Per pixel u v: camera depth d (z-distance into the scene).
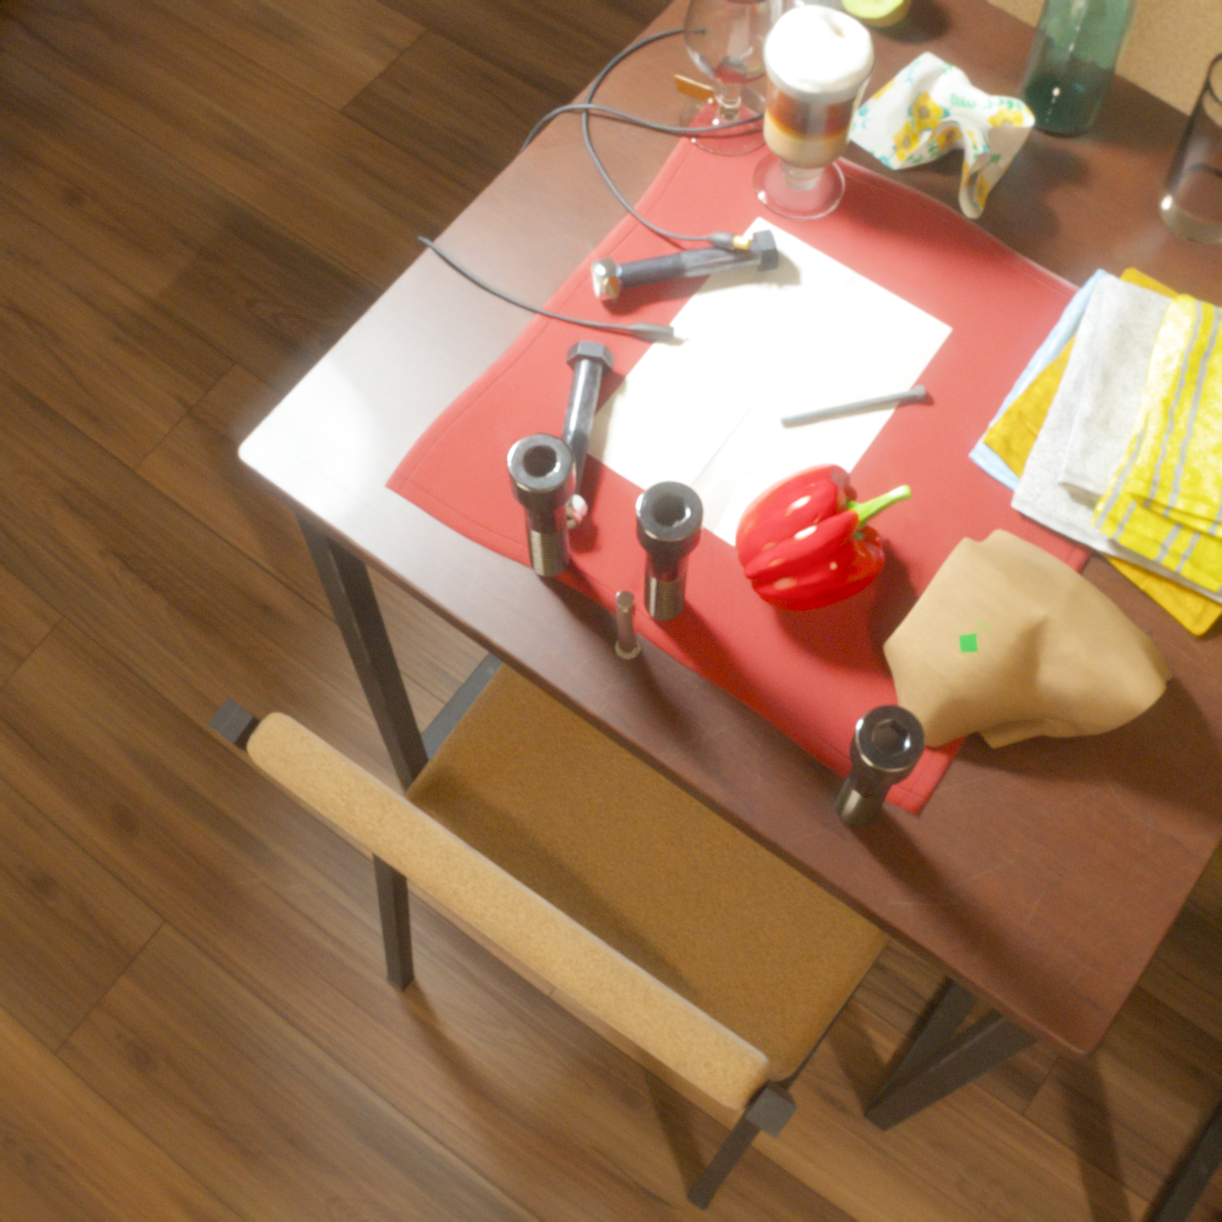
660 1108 1.661
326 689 1.850
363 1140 1.646
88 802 1.793
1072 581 1.011
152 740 1.824
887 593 1.078
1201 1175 1.594
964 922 0.988
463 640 1.874
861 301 1.171
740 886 1.292
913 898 0.995
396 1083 1.671
